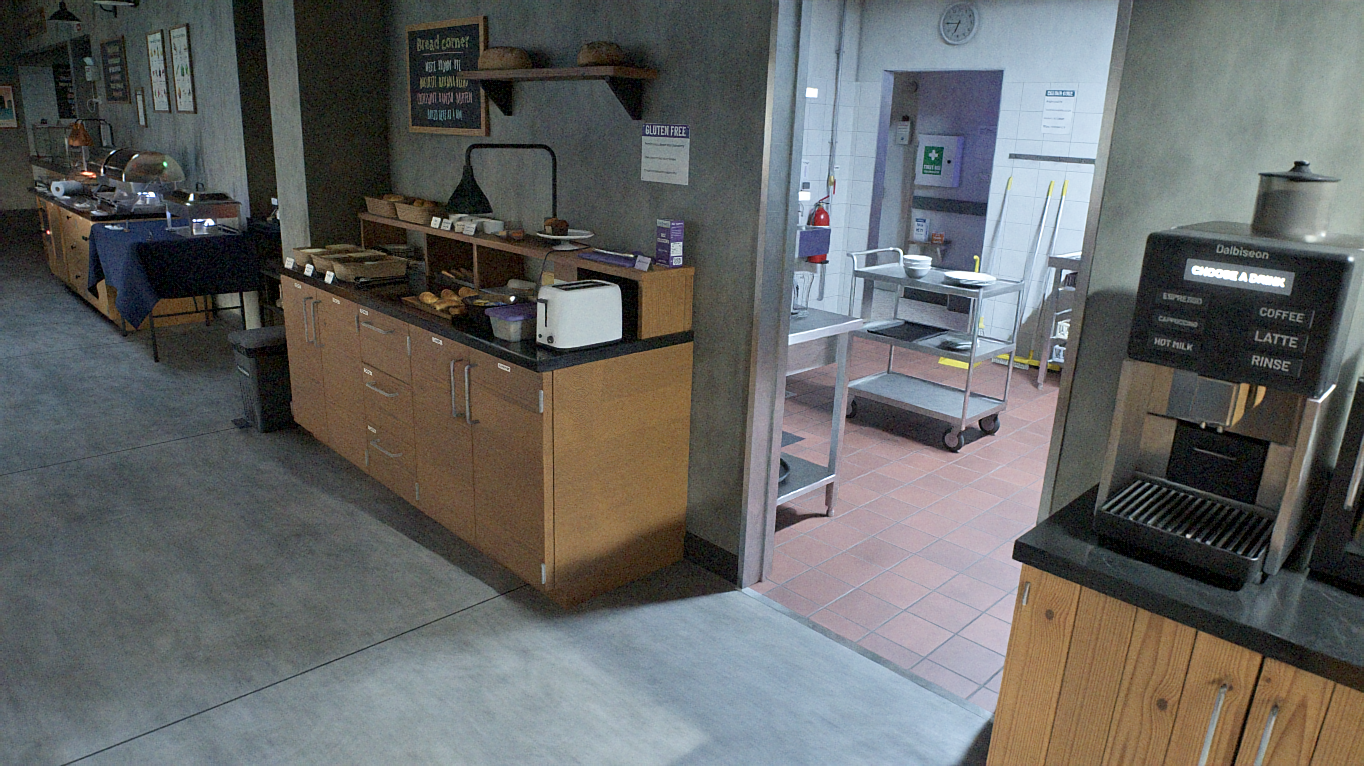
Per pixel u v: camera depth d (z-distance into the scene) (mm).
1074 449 2141
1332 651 1227
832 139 7025
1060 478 2180
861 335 4763
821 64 6713
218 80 5871
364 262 3797
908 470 4244
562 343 2676
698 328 3031
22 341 5912
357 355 3587
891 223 8857
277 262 5893
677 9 2838
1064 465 2167
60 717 2272
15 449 4046
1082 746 1556
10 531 3261
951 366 6178
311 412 4095
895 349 6598
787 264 2827
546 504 2748
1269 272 1336
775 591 3090
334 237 4346
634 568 3116
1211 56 1775
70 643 2595
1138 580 1421
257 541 3288
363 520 3500
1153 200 1909
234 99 5700
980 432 4825
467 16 3722
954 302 8064
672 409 3058
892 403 4695
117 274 5591
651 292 2874
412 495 3437
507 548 2961
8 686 2380
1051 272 6192
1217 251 1385
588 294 2690
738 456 3000
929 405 4659
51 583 2919
